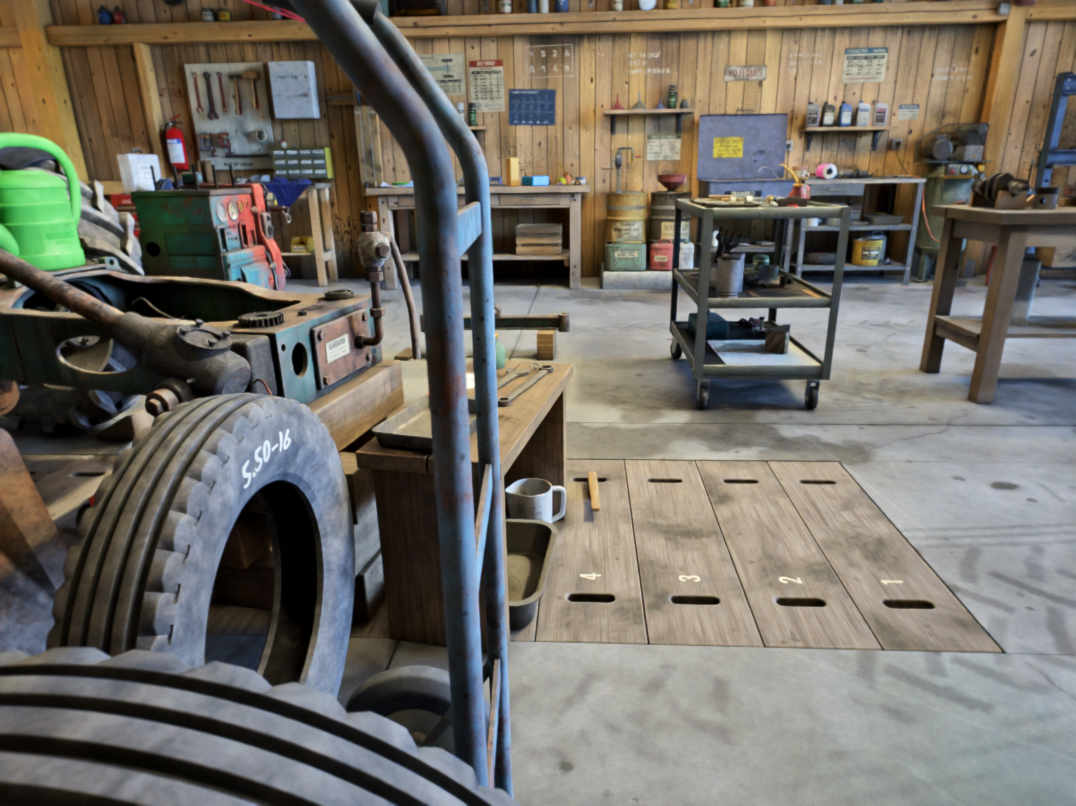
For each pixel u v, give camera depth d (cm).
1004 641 149.5
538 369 189.6
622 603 164.5
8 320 148.6
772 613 160.0
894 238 636.3
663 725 128.2
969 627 154.3
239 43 612.7
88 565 77.3
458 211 58.5
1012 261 278.0
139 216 195.9
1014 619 156.6
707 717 129.9
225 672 41.2
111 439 271.6
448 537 52.2
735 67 596.6
